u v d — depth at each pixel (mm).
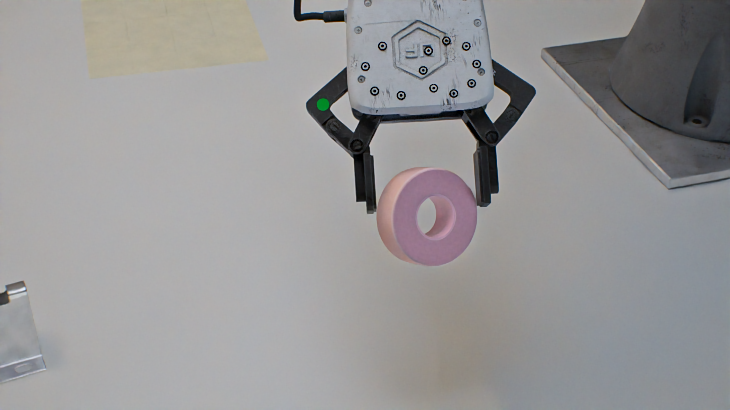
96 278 967
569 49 1312
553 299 951
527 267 987
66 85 1251
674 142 1141
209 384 861
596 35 1372
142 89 1246
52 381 862
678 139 1146
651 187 1095
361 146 764
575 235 1028
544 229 1035
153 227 1030
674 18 1136
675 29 1137
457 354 892
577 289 962
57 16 1398
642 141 1142
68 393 851
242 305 939
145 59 1305
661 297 955
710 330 920
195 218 1043
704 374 877
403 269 982
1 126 1176
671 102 1151
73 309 932
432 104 750
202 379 865
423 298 950
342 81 774
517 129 1184
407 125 1188
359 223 1039
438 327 919
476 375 873
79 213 1047
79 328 913
